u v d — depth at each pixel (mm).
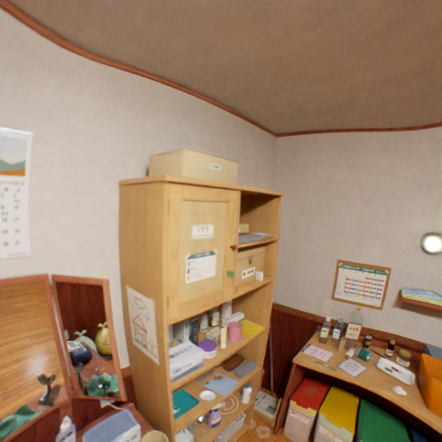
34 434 672
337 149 1474
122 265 886
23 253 616
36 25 565
